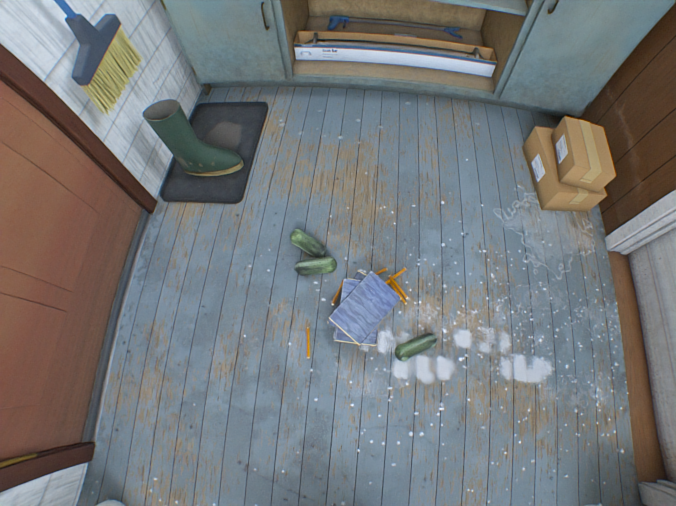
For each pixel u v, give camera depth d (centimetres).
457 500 86.6
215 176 124.4
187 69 127.7
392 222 118.5
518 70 113.2
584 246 117.0
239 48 114.2
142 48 96.9
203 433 92.2
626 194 107.2
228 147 129.6
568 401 96.7
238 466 89.2
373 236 116.4
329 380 99.1
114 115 90.6
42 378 71.9
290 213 119.2
